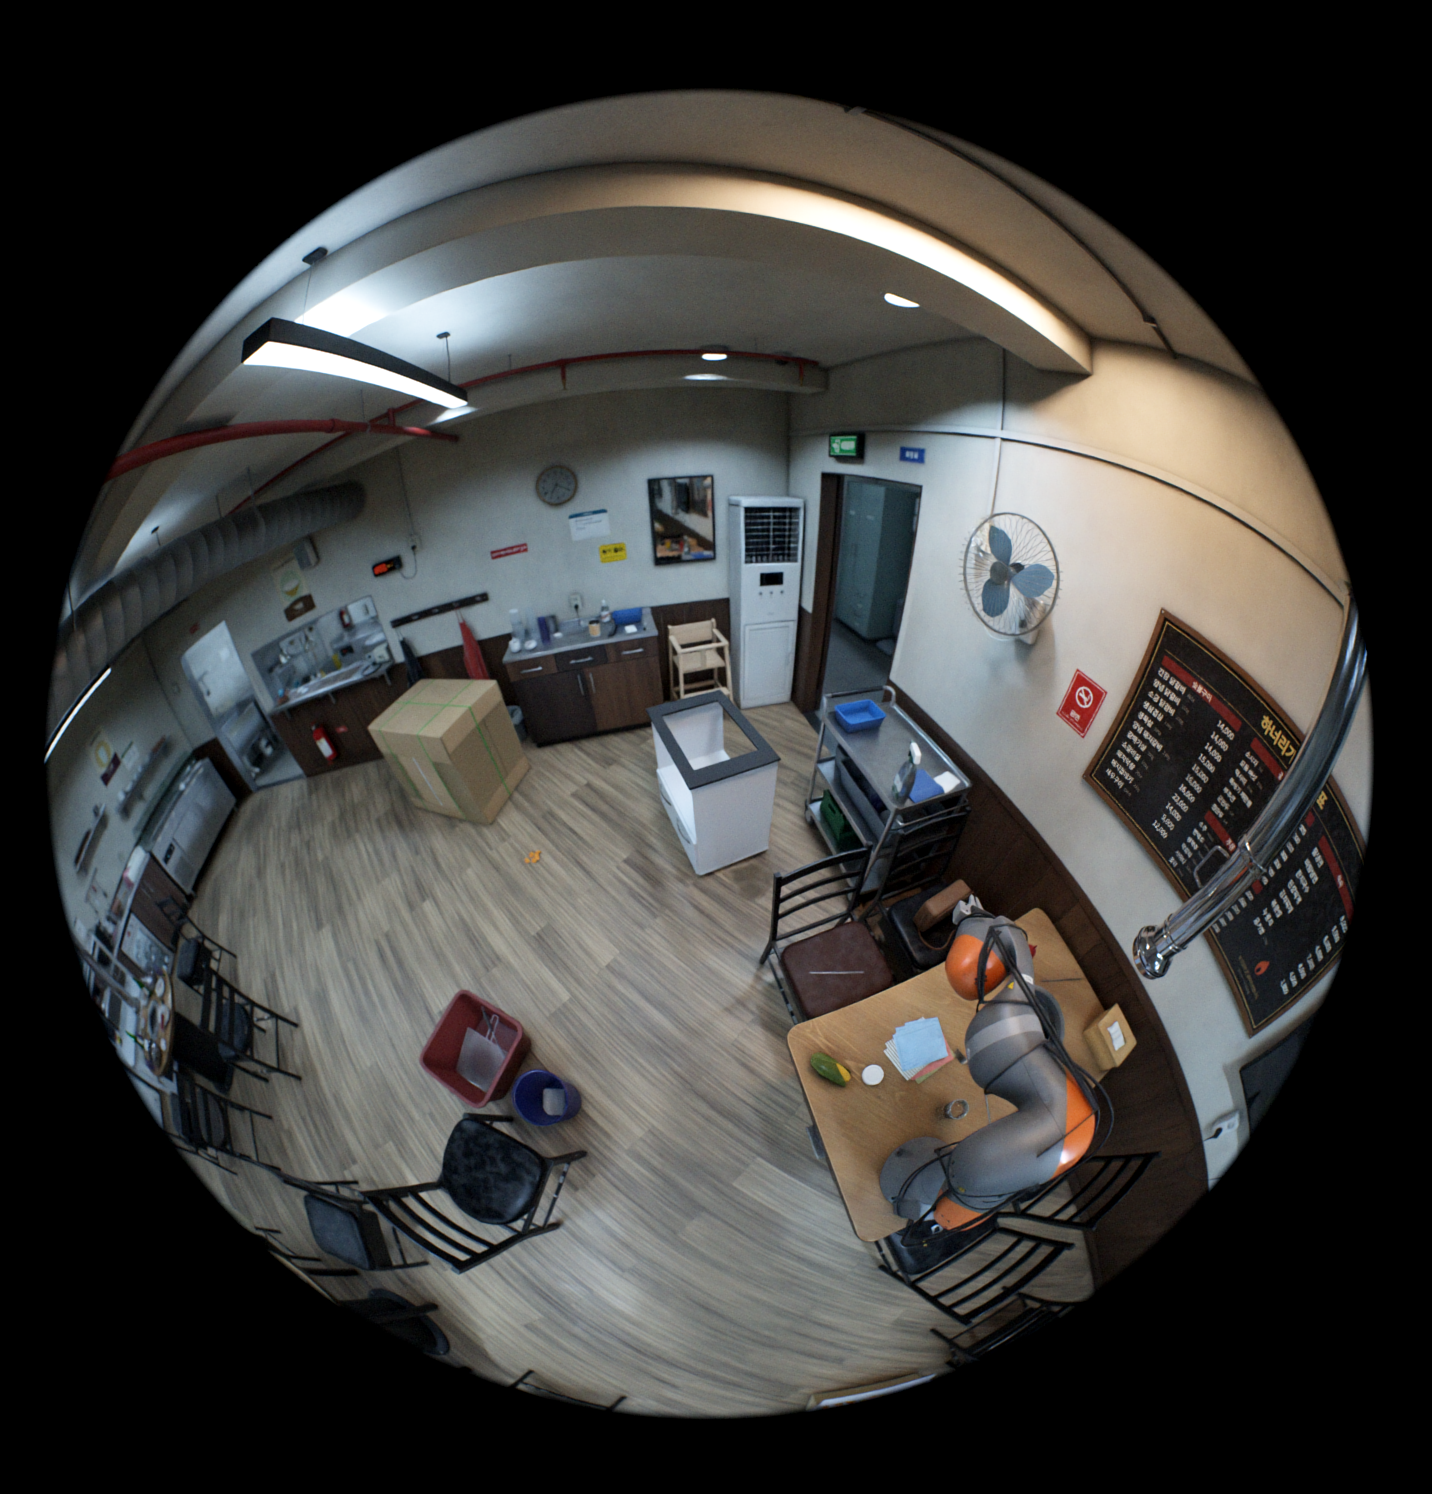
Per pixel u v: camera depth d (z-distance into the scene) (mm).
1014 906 1403
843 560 4655
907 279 391
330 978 1558
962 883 1472
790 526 2649
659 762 2497
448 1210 712
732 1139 1202
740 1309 469
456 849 2457
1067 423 640
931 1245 459
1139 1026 622
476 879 2276
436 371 958
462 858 2400
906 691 2035
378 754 3248
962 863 1760
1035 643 1146
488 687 2506
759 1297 524
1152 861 722
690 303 867
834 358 1476
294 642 4416
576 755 3210
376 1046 1322
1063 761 1109
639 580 3002
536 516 2464
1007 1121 282
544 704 3007
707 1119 1282
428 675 2966
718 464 2535
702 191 190
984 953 541
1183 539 436
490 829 2605
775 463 2602
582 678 2957
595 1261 669
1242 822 373
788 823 2598
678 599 3187
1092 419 540
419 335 586
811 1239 767
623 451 2323
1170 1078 368
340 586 2199
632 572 2946
